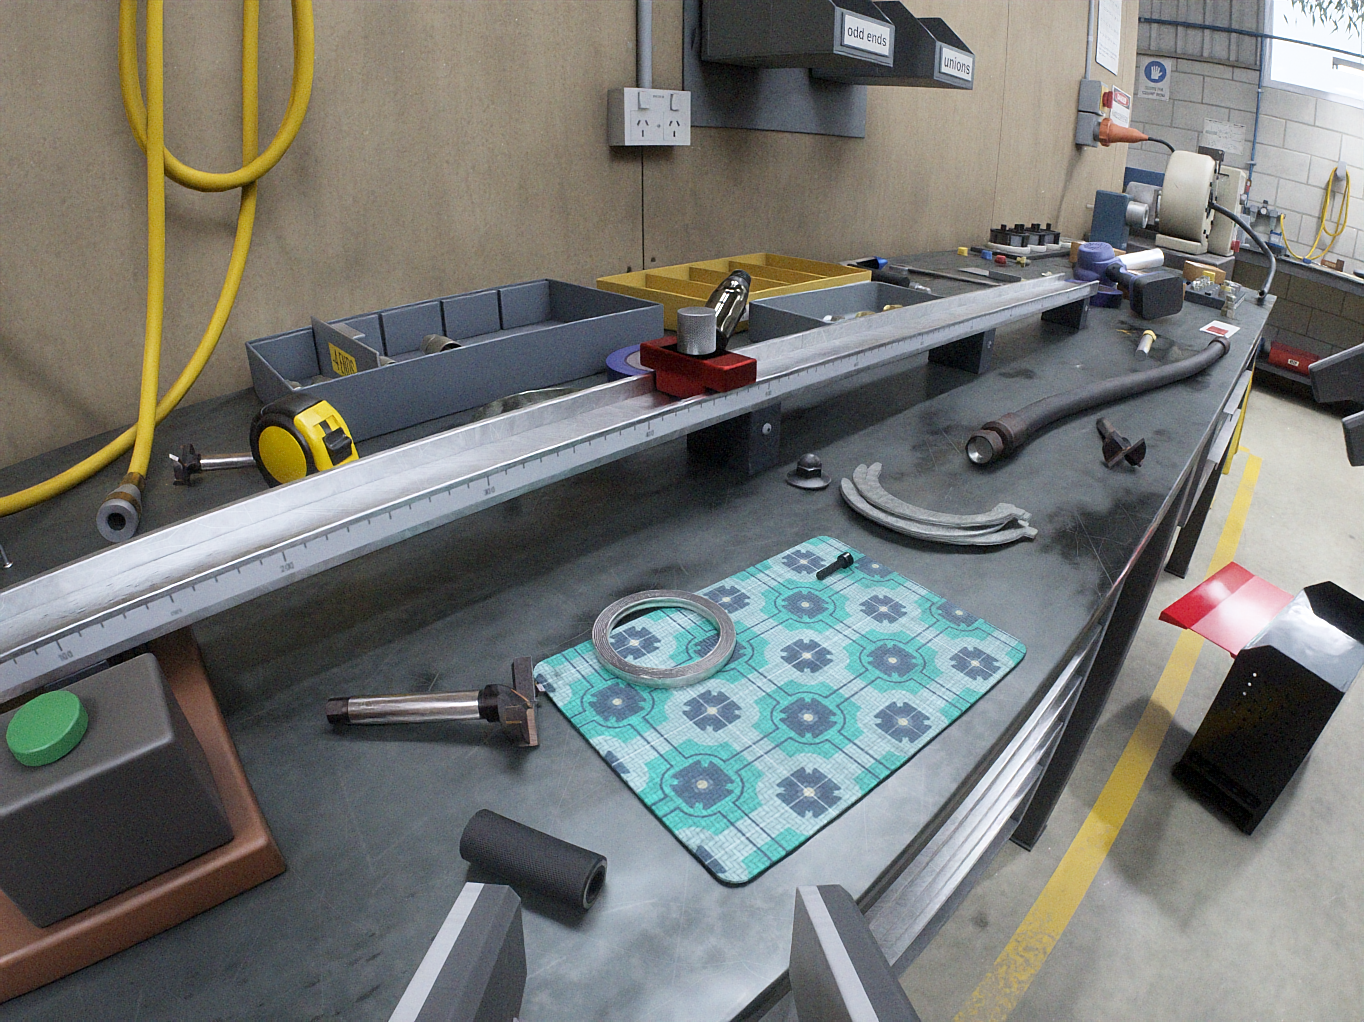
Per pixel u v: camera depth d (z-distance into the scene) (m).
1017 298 0.785
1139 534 0.399
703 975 0.179
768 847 0.217
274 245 0.634
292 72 0.573
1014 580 0.358
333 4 0.568
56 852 0.142
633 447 0.384
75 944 0.145
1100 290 1.114
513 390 0.601
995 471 0.478
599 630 0.311
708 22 0.860
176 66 0.491
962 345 0.681
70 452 0.517
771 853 0.215
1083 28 1.776
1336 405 3.572
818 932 0.091
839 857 0.215
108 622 0.217
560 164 0.832
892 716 0.270
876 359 0.528
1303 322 3.593
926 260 1.375
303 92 0.516
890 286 0.862
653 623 0.325
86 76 0.434
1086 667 0.913
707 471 0.473
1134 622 0.883
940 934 1.004
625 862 0.215
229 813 0.196
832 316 0.769
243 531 0.294
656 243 0.986
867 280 0.949
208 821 0.178
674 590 0.338
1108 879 1.056
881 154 1.275
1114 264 1.095
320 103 0.607
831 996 0.079
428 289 0.777
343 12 0.579
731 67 0.946
